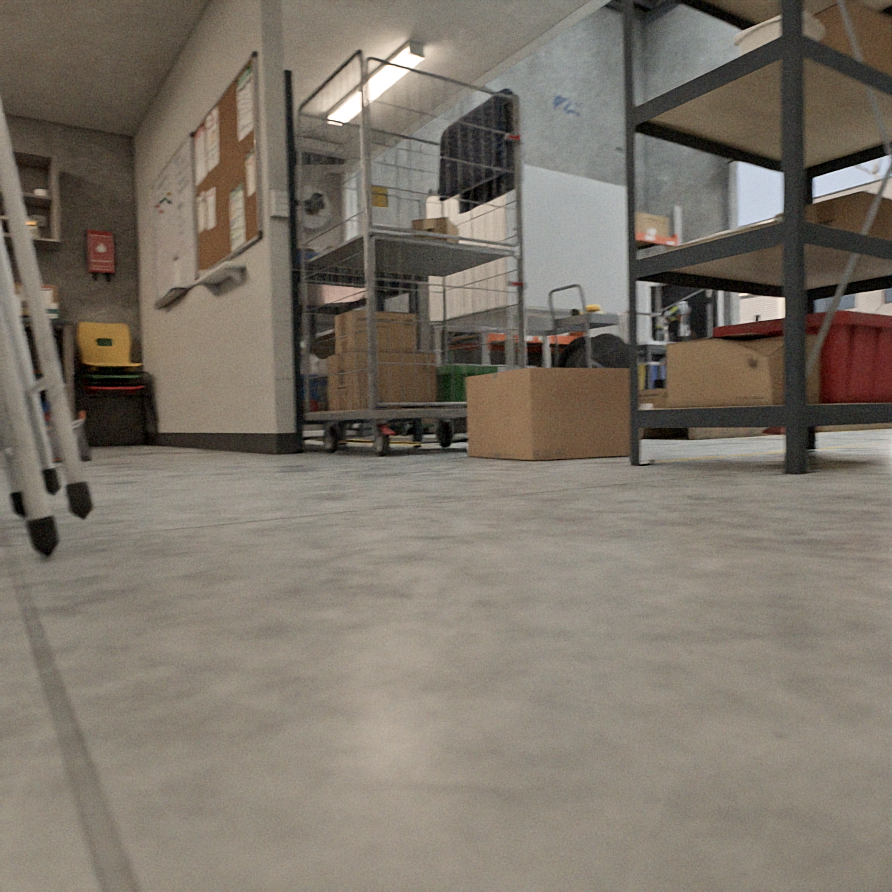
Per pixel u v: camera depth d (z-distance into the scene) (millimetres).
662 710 358
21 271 827
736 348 1831
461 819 265
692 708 360
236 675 424
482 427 2671
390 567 723
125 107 5258
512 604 569
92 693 401
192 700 387
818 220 2142
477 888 226
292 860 243
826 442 3222
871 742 318
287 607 577
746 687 386
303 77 4869
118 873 238
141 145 5571
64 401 851
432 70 4816
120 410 5772
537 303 4972
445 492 1448
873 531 864
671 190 8751
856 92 1930
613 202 5365
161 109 4985
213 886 230
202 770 308
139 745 334
